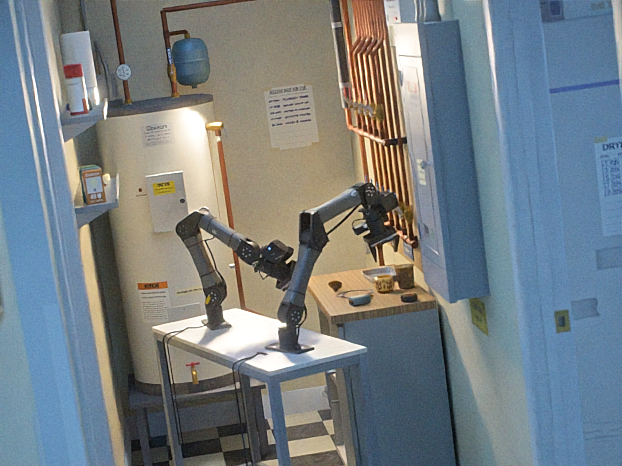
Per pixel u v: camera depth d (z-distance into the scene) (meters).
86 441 4.062
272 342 5.143
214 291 5.492
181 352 6.354
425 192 4.528
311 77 6.783
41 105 4.847
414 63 4.385
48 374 3.848
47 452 3.883
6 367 2.405
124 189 6.280
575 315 4.413
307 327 6.981
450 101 4.309
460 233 4.379
